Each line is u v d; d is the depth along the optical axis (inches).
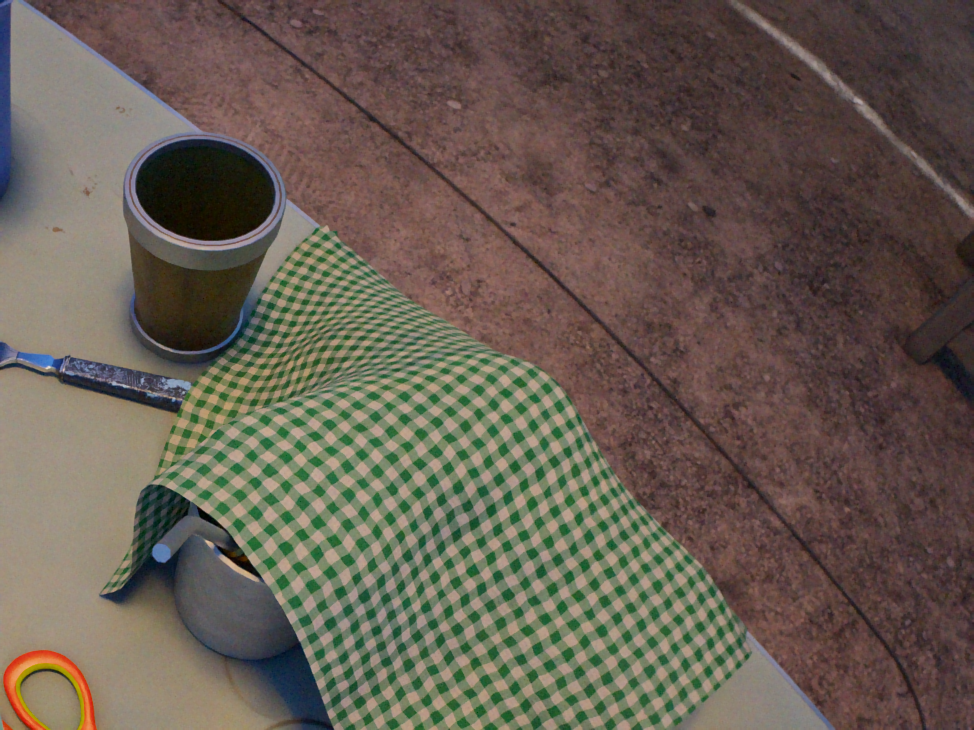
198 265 17.93
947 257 63.86
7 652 19.13
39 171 23.30
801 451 55.27
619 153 62.77
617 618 16.41
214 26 63.69
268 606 16.37
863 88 70.61
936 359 59.61
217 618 17.74
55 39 25.08
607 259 58.99
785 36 71.66
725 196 62.48
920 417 57.46
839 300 60.28
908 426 57.00
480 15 66.90
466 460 16.36
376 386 16.86
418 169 60.18
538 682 16.71
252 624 17.33
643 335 57.08
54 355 21.47
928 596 52.57
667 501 53.09
